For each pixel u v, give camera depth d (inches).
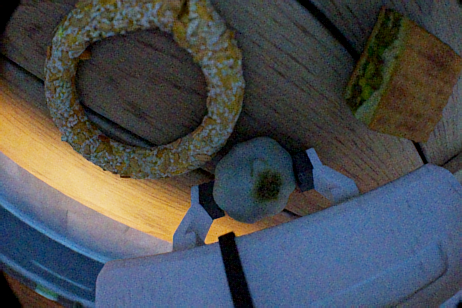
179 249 4.48
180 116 5.11
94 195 7.13
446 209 2.85
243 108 5.00
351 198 3.91
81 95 4.56
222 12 3.63
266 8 3.58
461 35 3.25
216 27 3.41
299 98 4.84
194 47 3.53
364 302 2.61
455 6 2.80
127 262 4.21
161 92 4.68
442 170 3.34
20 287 5.05
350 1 3.36
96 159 5.10
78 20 2.90
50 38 3.48
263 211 5.01
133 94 4.67
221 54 3.63
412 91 3.25
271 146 4.84
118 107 4.87
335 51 4.09
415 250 2.72
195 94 4.75
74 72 4.02
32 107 4.60
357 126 5.32
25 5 2.72
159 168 5.40
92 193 7.06
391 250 2.91
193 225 4.99
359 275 2.86
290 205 7.41
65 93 3.96
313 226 3.70
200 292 3.43
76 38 3.16
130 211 7.69
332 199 4.38
